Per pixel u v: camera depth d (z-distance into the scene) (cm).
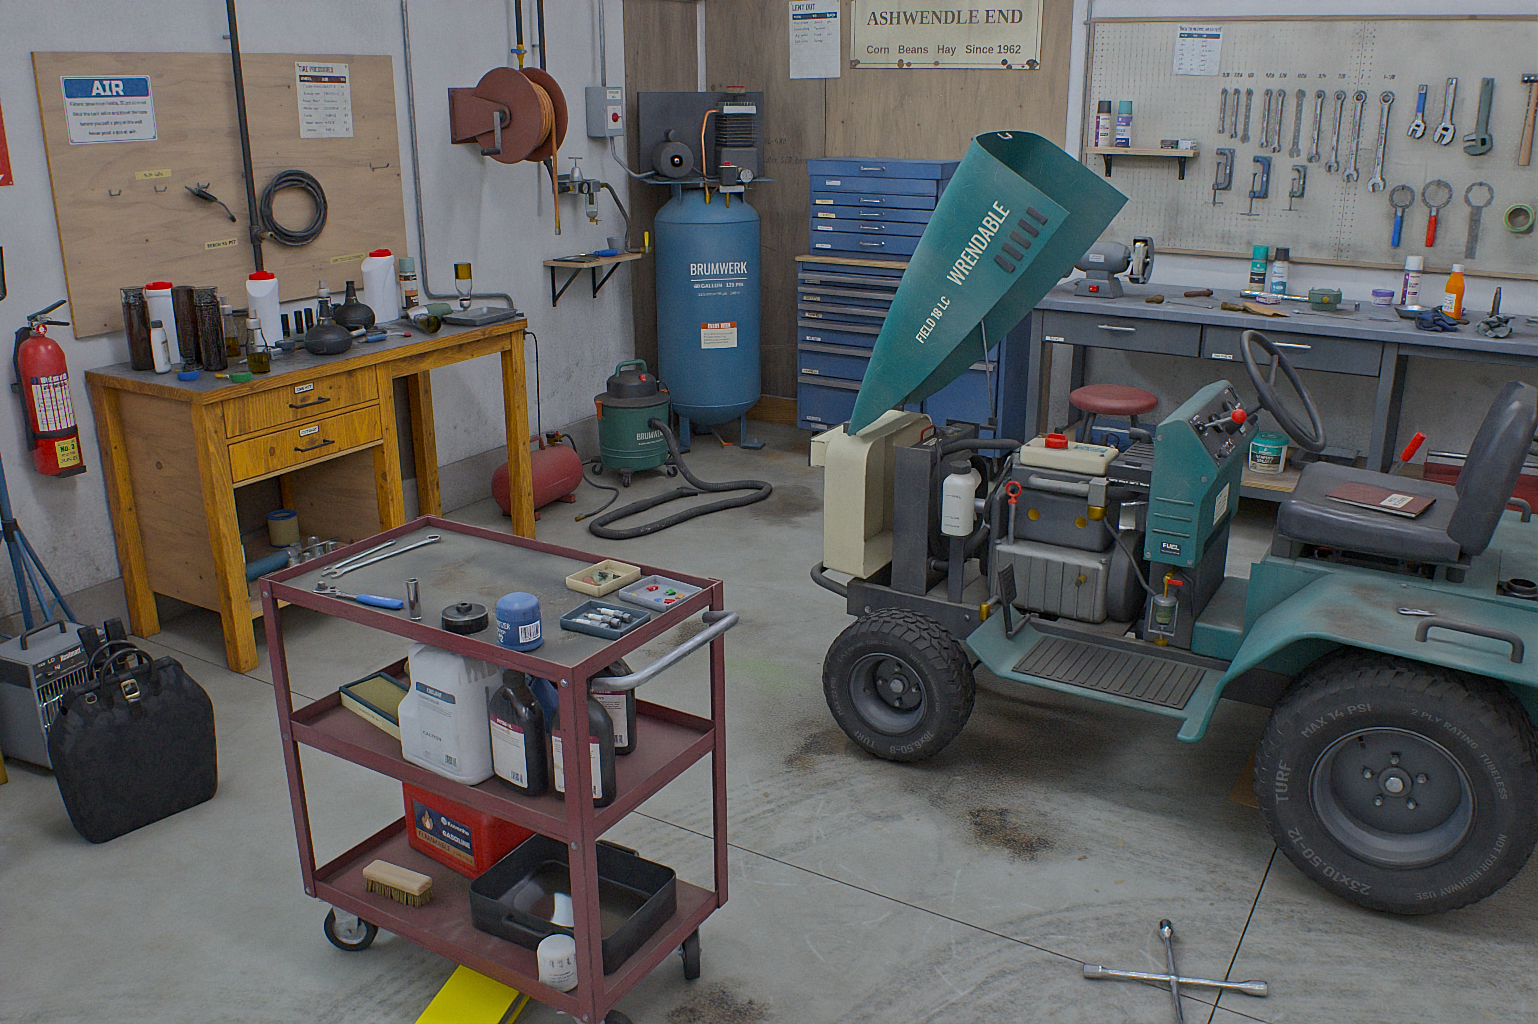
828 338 593.0
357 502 438.4
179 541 394.1
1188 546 300.6
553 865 265.0
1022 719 360.4
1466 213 485.1
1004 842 301.1
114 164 384.8
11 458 373.8
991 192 301.7
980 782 327.5
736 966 258.2
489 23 514.4
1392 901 266.9
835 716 340.0
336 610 226.1
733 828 307.3
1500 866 253.3
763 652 403.8
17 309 368.1
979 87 573.1
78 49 370.5
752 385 617.6
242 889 282.0
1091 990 250.5
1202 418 302.7
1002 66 564.5
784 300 656.3
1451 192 488.0
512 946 240.1
